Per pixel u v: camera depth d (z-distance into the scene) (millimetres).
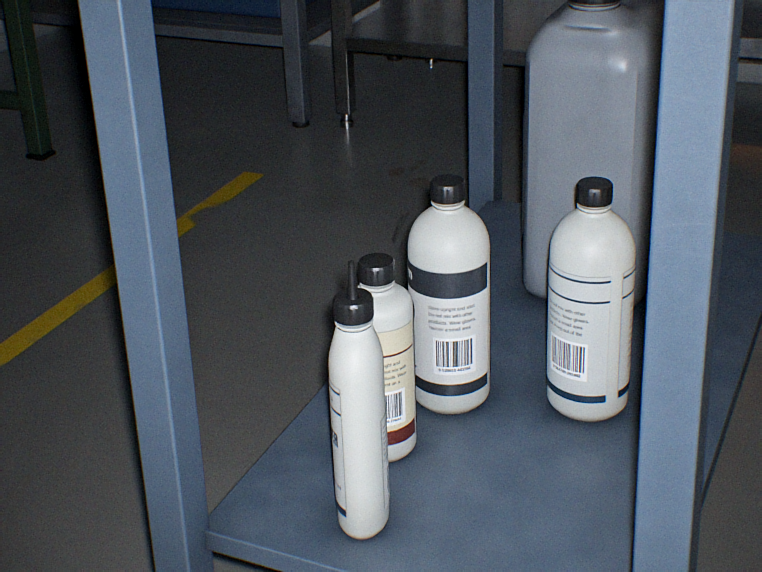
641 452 814
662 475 813
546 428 1200
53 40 3520
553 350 1197
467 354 1199
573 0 1307
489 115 1675
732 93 722
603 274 1137
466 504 1096
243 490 1130
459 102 2859
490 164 1703
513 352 1337
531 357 1326
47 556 1419
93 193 2438
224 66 3215
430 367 1209
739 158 2454
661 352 779
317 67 3171
